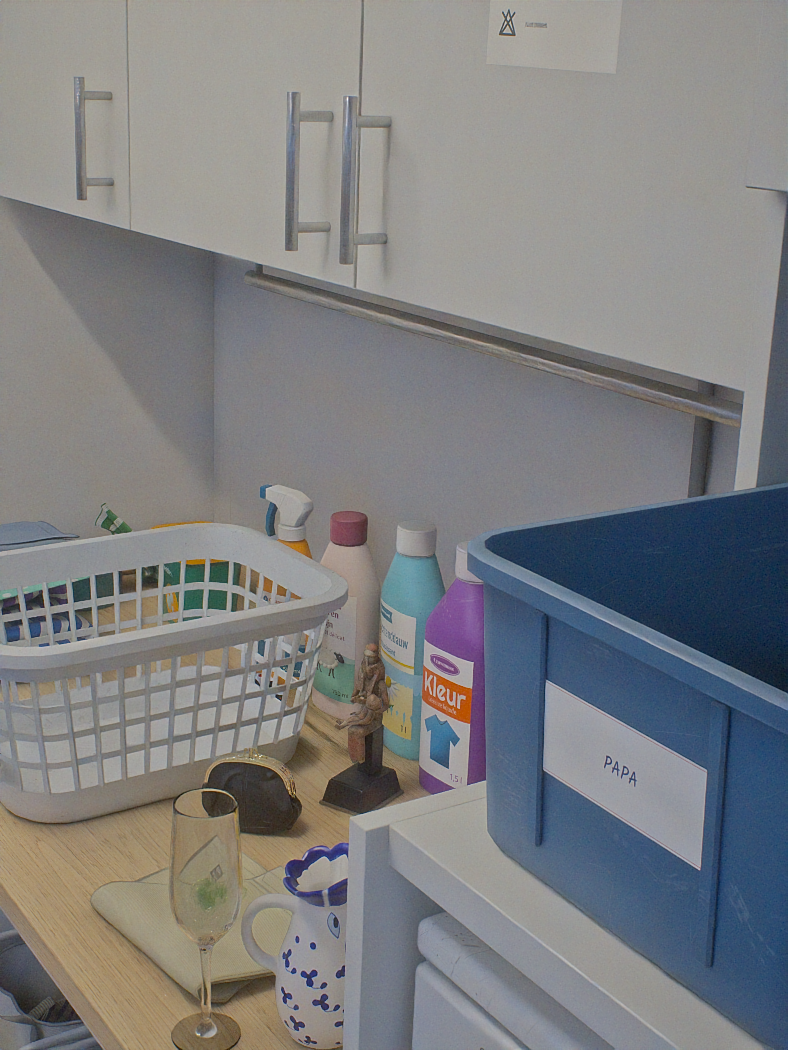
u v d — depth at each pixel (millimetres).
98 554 1836
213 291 2360
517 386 1743
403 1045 903
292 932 1246
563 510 1702
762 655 943
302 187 1396
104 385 2302
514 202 1137
